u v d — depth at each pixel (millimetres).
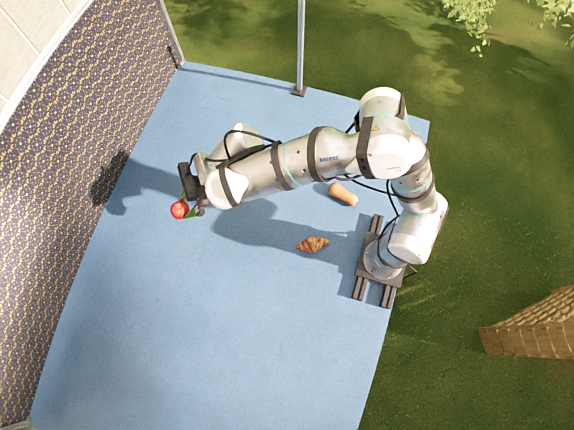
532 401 1945
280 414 1186
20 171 921
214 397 1205
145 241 1390
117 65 1218
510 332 1743
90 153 1241
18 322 1047
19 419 1104
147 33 1320
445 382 2019
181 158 1503
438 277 2227
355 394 1203
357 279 1295
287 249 1374
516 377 2003
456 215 2357
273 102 1586
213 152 938
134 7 1172
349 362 1240
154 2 1276
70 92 1029
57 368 1228
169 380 1223
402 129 621
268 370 1235
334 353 1251
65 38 915
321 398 1202
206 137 1533
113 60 1184
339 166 667
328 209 1422
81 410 1178
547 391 1958
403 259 974
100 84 1164
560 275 2205
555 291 2115
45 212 1084
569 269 2201
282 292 1323
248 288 1329
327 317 1292
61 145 1072
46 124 972
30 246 1046
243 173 770
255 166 752
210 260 1364
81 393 1200
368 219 1407
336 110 1568
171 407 1192
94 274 1349
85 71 1062
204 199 1025
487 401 1966
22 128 879
